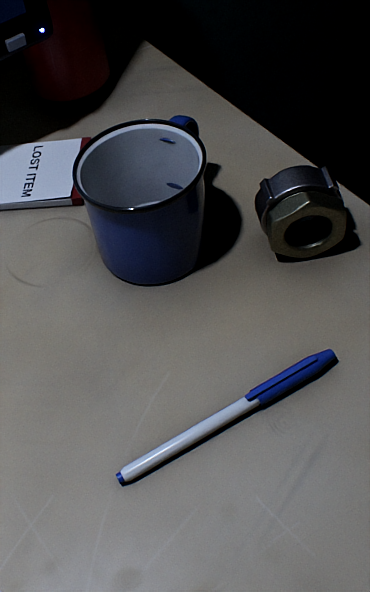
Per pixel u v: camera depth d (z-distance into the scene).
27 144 0.582
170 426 0.381
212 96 0.588
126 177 0.485
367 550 0.316
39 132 0.605
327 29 0.927
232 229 0.475
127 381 0.407
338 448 0.352
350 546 0.319
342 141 1.099
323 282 0.427
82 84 0.592
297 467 0.350
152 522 0.346
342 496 0.335
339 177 1.157
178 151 0.456
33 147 0.577
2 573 0.344
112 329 0.436
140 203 0.506
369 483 0.337
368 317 0.403
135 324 0.435
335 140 1.088
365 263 0.431
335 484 0.340
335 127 1.068
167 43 0.810
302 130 1.032
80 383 0.413
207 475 0.357
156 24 0.785
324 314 0.411
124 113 0.598
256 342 0.407
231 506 0.343
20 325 0.455
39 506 0.365
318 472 0.346
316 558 0.319
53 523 0.357
